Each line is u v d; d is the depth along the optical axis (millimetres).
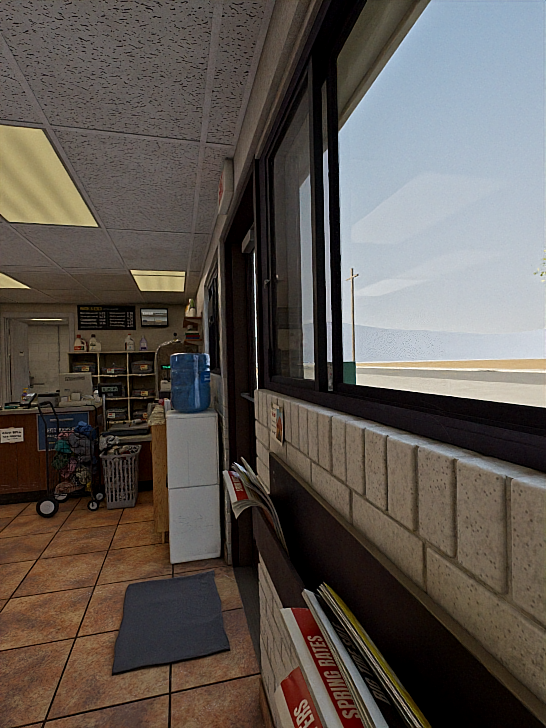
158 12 1054
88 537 2930
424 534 460
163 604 2084
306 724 388
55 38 1130
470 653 363
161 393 4168
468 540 388
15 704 1496
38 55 1192
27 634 1885
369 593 558
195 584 2265
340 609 423
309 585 823
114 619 1981
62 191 2132
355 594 603
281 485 1031
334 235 906
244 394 2305
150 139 1646
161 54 1198
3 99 1385
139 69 1256
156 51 1185
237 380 2432
